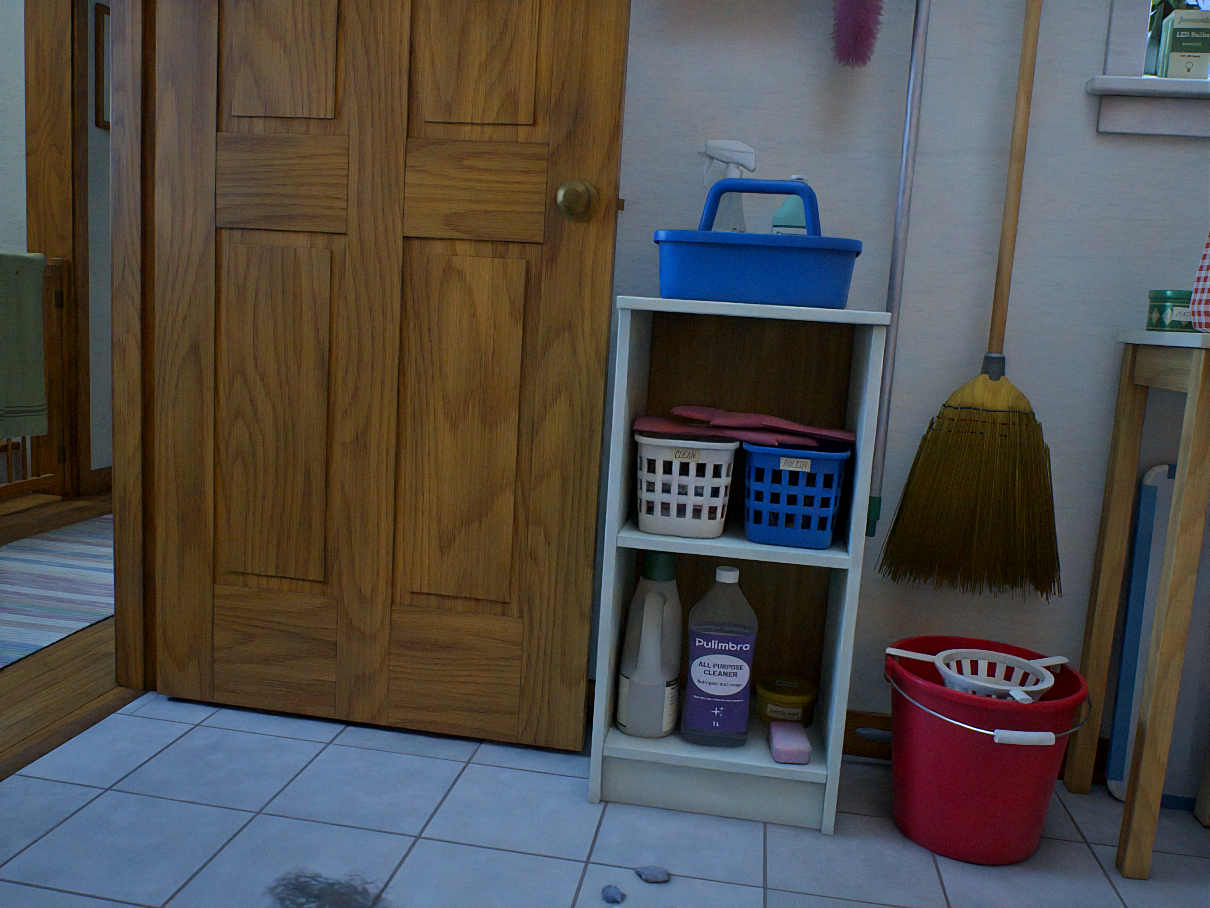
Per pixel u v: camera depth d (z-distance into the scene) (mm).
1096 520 1697
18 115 3365
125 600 1883
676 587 1666
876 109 1664
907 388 1718
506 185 1620
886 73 1654
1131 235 1627
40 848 1347
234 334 1732
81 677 1938
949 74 1638
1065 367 1672
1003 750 1407
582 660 1710
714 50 1693
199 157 1698
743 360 1737
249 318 1724
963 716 1415
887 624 1778
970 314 1685
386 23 1616
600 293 1620
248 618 1802
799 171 1698
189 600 1816
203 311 1735
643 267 1762
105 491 3654
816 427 1561
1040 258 1655
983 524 1654
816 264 1462
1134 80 1559
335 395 1721
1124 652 1668
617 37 1561
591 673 1880
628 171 1743
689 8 1690
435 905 1283
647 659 1577
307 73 1649
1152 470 1648
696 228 1738
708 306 1431
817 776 1514
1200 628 1649
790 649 1793
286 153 1672
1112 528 1638
